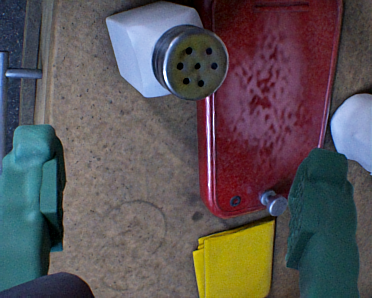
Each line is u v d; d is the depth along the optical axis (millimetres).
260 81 349
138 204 364
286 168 397
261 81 349
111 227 362
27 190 142
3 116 390
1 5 1038
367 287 575
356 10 383
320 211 149
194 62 230
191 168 373
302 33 348
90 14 289
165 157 358
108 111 322
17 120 1171
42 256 128
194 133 361
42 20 410
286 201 385
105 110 321
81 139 321
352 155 416
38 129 153
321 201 152
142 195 362
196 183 381
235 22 319
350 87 415
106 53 304
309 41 354
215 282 430
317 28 352
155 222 379
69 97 305
